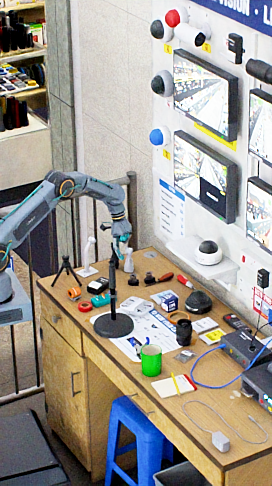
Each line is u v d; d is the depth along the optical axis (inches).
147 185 201.56
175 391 164.18
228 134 167.24
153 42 185.73
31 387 210.80
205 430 155.94
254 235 167.64
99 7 201.10
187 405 161.68
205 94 170.09
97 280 190.91
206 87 169.35
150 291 189.75
